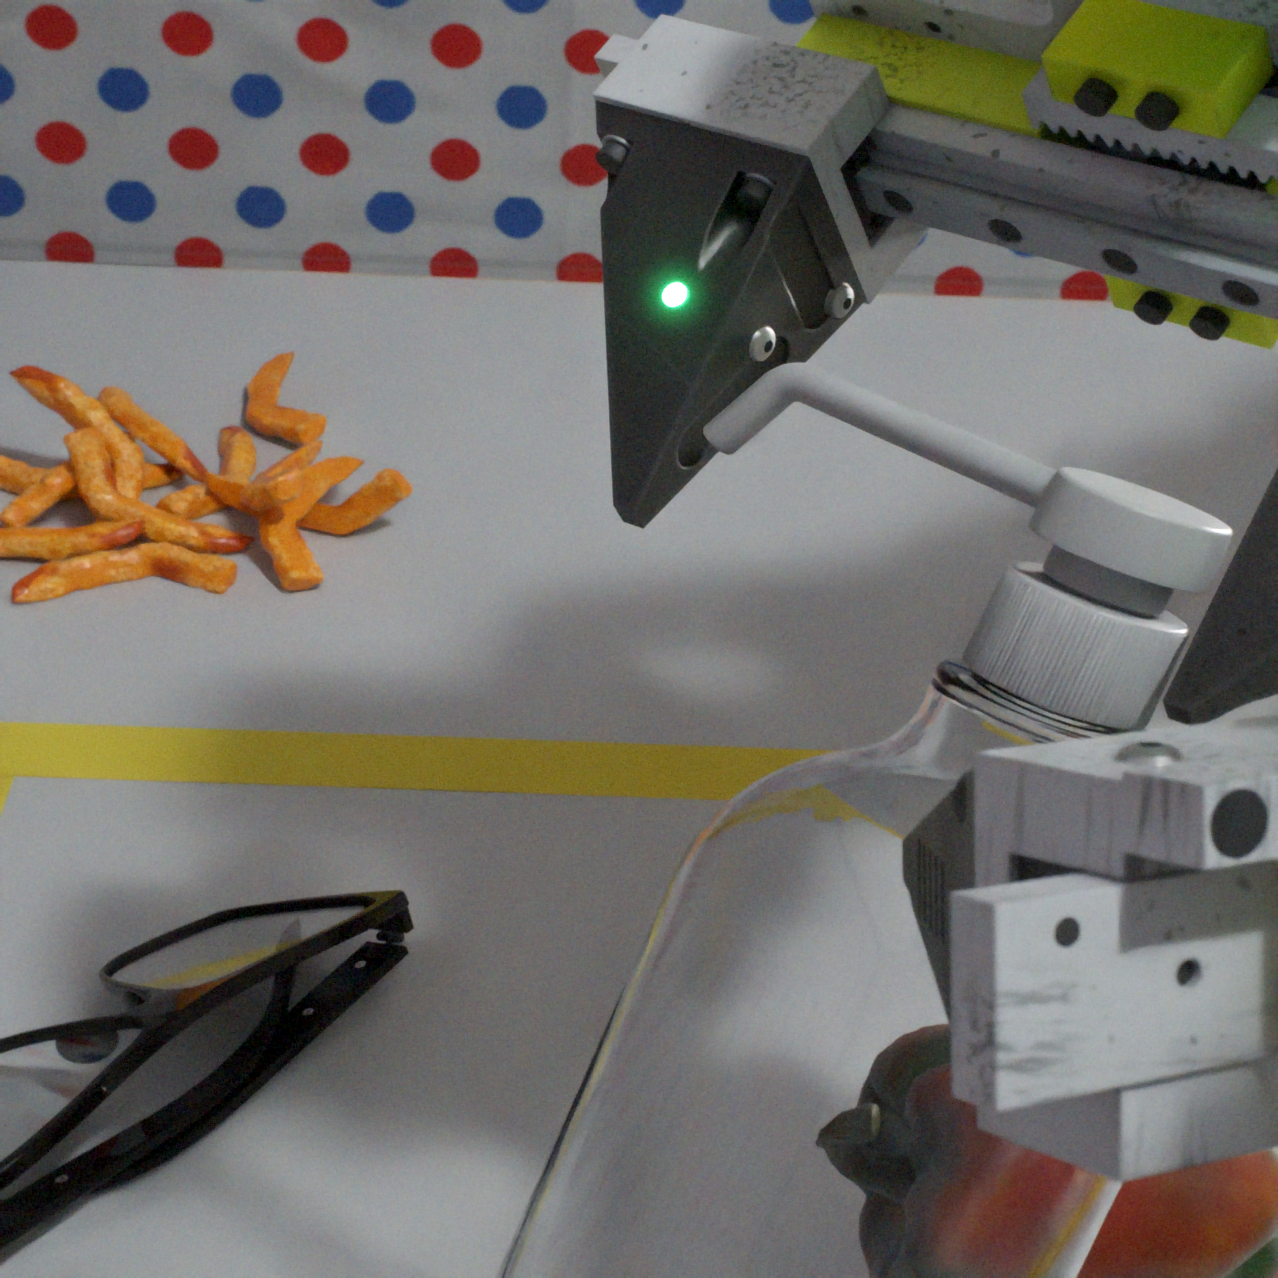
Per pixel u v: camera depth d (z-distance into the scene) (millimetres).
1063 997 249
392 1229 627
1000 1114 270
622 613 861
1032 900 246
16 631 837
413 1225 628
